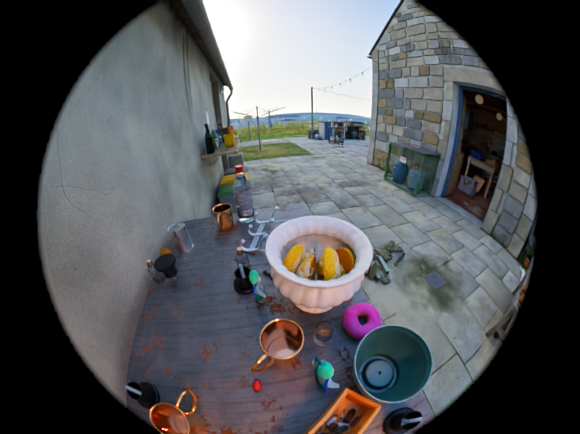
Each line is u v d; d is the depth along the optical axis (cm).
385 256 153.4
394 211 239.0
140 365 28.3
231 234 78.1
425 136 265.5
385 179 350.2
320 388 28.3
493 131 329.2
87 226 30.9
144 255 57.8
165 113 83.6
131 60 41.2
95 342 21.9
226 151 169.6
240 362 33.9
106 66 27.7
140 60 47.8
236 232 79.3
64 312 15.4
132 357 29.5
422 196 279.7
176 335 38.2
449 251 158.6
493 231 162.1
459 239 172.8
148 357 31.0
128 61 39.5
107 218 39.8
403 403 21.1
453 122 205.0
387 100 334.6
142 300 49.6
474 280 118.4
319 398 26.4
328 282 32.1
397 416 17.8
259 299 46.9
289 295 37.2
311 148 646.9
